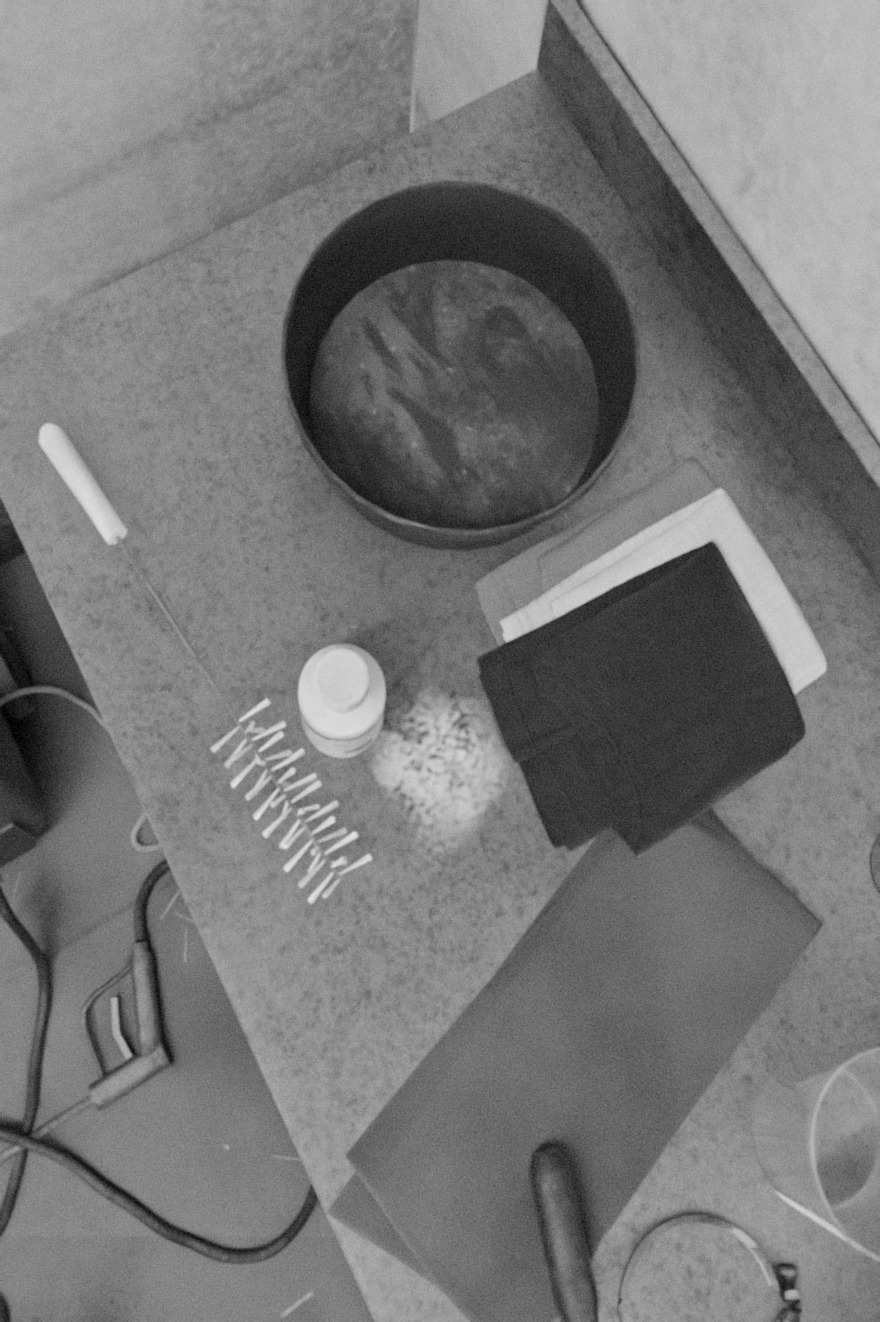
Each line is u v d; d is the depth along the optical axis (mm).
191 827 867
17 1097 1641
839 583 939
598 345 970
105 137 1230
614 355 944
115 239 1369
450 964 844
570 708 885
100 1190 1595
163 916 1717
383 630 916
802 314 920
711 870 866
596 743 879
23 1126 1618
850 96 769
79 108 1179
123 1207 1592
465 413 969
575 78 1019
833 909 864
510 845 870
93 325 986
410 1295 782
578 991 838
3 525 1767
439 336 989
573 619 898
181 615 915
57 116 1172
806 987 848
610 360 952
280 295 1001
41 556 925
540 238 965
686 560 909
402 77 1409
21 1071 1651
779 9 794
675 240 985
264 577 926
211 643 909
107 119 1211
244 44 1228
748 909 859
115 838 1748
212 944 844
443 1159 804
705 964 847
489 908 857
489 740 893
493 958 847
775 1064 832
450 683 905
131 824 1755
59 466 914
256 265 1008
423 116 1450
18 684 1691
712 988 842
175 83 1220
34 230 1286
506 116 1061
